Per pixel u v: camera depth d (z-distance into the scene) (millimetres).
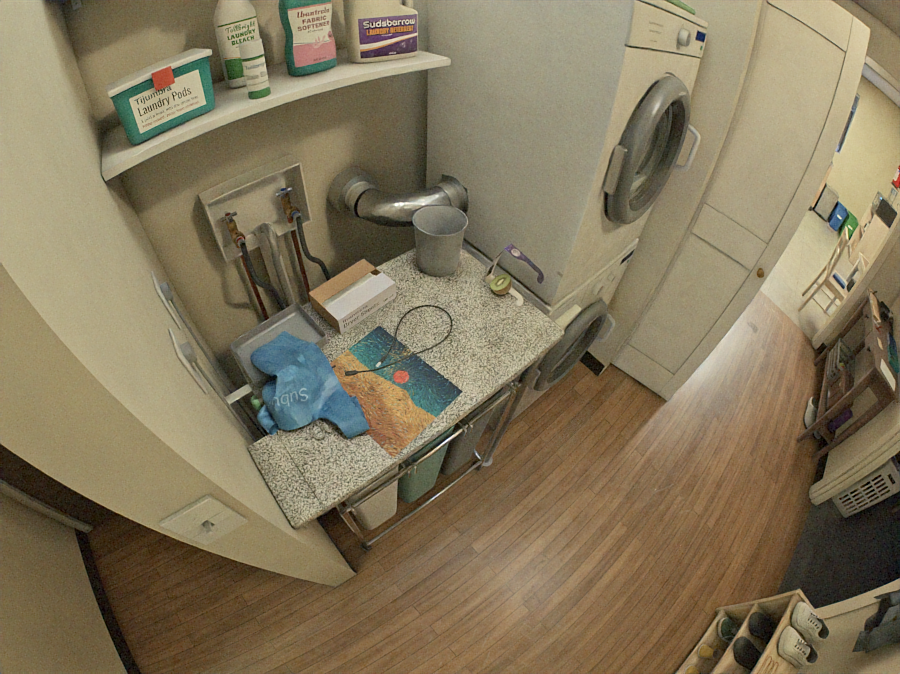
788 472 1348
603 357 1786
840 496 1066
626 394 1801
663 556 1263
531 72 703
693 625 1015
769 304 2150
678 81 631
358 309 932
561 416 1757
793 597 603
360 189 1125
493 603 1256
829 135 543
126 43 550
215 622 1199
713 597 1071
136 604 1198
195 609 1226
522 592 1272
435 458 1121
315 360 851
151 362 370
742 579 1076
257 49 543
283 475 728
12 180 152
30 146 194
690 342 1466
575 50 585
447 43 835
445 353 898
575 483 1544
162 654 1066
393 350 906
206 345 1195
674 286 1393
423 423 790
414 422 792
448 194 1109
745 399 1690
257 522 480
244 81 677
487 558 1378
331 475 728
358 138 1112
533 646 1119
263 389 809
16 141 165
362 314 956
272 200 1076
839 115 470
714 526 1291
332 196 1171
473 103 896
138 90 475
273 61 798
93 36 488
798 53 479
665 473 1510
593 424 1716
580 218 819
